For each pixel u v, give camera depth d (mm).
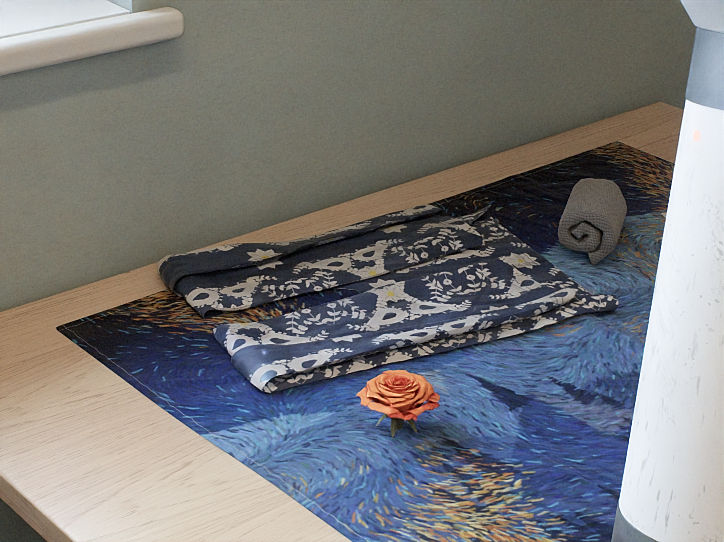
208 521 1013
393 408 1088
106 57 1264
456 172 1571
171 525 1007
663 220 1481
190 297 1274
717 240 561
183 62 1320
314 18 1404
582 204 1374
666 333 585
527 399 1169
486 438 1116
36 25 1218
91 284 1312
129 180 1329
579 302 1288
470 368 1207
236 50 1355
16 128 1231
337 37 1432
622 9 1712
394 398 1092
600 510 1041
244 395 1157
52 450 1081
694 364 573
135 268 1371
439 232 1400
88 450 1083
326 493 1046
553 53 1659
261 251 1346
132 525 1006
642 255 1408
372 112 1502
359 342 1212
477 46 1571
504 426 1130
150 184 1346
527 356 1229
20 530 1396
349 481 1060
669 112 1758
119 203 1331
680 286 577
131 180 1330
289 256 1360
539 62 1648
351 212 1470
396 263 1353
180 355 1207
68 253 1314
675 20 1789
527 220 1468
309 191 1484
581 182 1425
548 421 1141
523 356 1229
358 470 1072
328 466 1075
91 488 1041
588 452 1106
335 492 1047
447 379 1190
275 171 1443
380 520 1020
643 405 601
